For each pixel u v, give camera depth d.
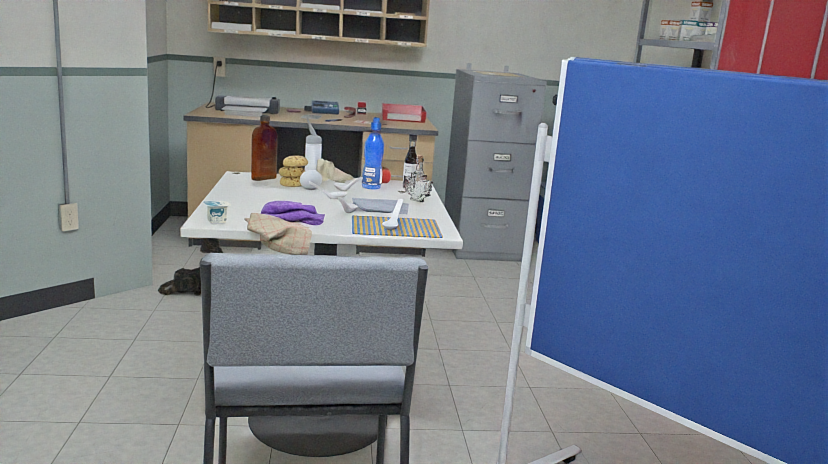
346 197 2.214
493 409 2.484
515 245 4.093
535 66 4.475
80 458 2.045
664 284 1.552
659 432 2.414
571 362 1.760
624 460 2.236
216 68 4.188
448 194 4.507
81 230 3.056
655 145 1.523
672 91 1.479
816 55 2.182
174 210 4.542
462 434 2.314
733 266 1.438
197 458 2.086
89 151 3.002
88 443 2.119
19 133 2.774
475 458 2.188
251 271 1.380
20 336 2.763
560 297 1.757
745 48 2.571
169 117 4.382
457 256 4.105
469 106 3.910
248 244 4.032
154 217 4.150
